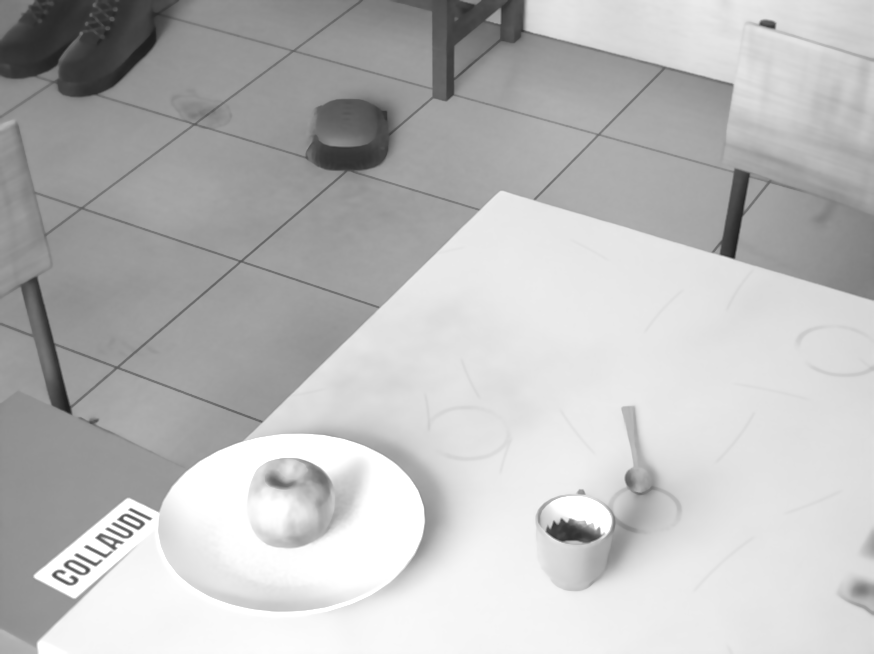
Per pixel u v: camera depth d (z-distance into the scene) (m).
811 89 2.003
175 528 1.390
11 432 1.870
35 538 1.743
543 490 1.450
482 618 1.336
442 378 1.565
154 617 1.337
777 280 1.683
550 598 1.353
